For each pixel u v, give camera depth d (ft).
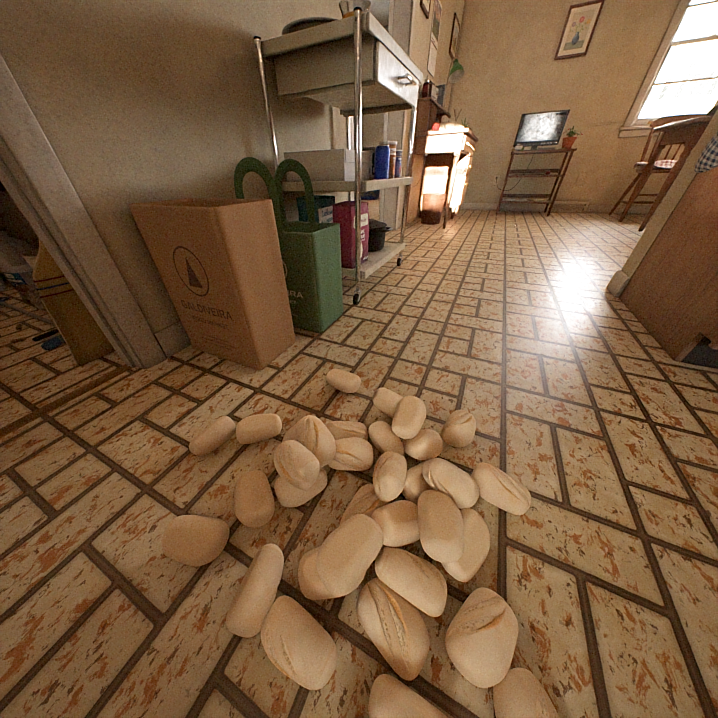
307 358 2.713
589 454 1.740
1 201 4.140
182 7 2.189
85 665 1.031
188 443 1.880
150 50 2.075
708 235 2.538
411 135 4.093
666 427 1.906
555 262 5.269
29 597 1.203
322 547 1.087
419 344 2.887
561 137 9.971
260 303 2.323
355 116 2.610
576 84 9.161
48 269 2.287
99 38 1.820
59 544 1.376
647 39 8.117
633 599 1.154
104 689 0.982
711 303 2.312
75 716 0.934
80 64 1.772
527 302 3.729
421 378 2.414
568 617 1.113
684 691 0.950
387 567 1.109
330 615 1.133
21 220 4.190
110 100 1.943
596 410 2.053
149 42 2.058
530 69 9.429
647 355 2.631
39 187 1.725
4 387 2.434
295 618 0.985
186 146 2.471
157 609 1.161
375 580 1.145
